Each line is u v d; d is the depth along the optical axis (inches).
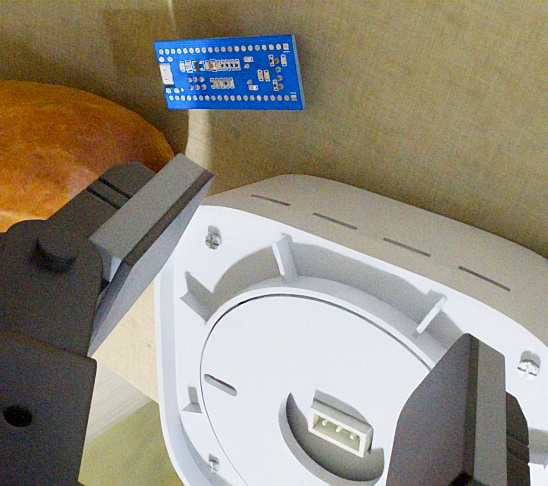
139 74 11.42
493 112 8.70
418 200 9.71
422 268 8.26
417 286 8.59
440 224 9.32
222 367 10.57
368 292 9.00
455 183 9.33
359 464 10.33
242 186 10.23
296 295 9.31
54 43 12.14
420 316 8.74
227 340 10.27
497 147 8.85
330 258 9.10
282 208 9.19
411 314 8.79
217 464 12.08
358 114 9.67
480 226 9.39
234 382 10.56
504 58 8.38
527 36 8.15
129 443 41.84
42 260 3.70
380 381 9.08
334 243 8.60
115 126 10.59
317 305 9.12
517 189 8.93
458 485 4.14
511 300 7.98
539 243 9.06
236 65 9.83
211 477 12.36
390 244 8.62
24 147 10.14
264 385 10.24
